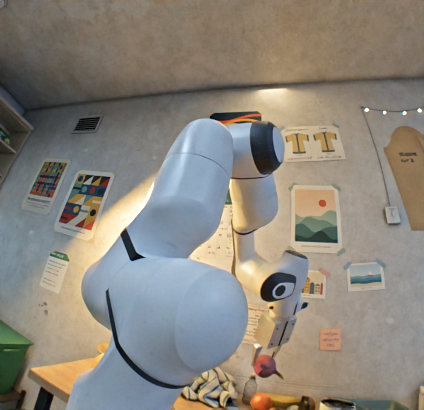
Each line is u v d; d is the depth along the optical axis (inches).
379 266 24.49
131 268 9.61
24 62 69.55
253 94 54.48
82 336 34.39
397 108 36.71
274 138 15.59
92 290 10.43
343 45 40.08
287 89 51.39
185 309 6.35
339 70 44.78
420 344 15.58
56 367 20.62
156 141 56.95
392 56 37.14
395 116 36.08
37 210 57.16
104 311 9.03
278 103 50.10
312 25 39.45
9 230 56.36
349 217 30.83
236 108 53.92
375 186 31.40
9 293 44.42
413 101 35.63
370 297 22.75
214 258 36.14
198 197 11.57
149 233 11.86
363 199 31.28
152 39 53.10
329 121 42.30
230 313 6.37
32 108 90.43
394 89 39.19
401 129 34.11
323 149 39.47
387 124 36.10
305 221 33.73
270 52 47.37
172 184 12.24
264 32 44.18
